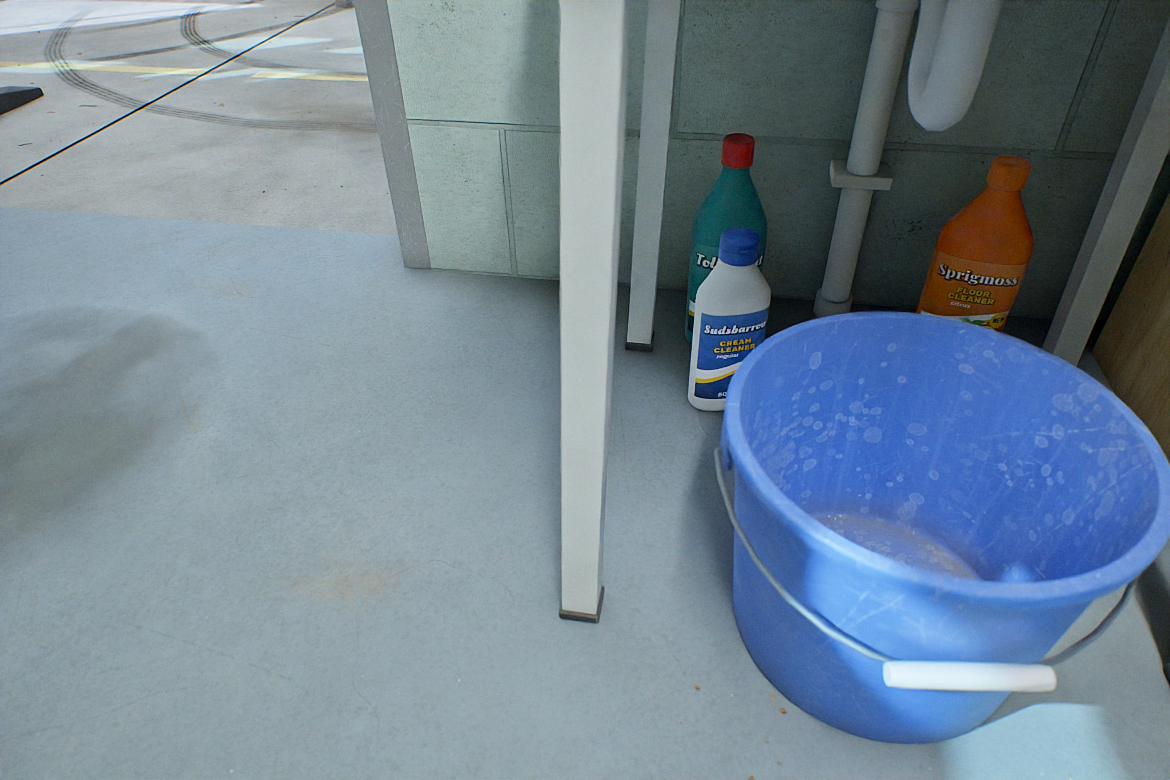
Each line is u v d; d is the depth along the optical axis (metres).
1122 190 0.761
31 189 1.413
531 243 1.098
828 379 0.667
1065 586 0.426
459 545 0.742
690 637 0.659
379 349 1.000
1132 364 0.873
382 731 0.599
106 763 0.583
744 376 0.578
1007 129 0.891
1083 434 0.574
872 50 0.832
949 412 0.666
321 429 0.878
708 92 0.925
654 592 0.696
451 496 0.793
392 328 1.037
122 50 2.140
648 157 0.826
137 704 0.620
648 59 0.763
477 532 0.755
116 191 1.400
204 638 0.666
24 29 2.342
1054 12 0.811
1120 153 0.762
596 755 0.581
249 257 1.198
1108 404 0.550
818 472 0.728
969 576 0.700
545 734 0.595
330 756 0.584
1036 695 0.613
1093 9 0.804
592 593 0.647
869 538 0.736
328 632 0.669
